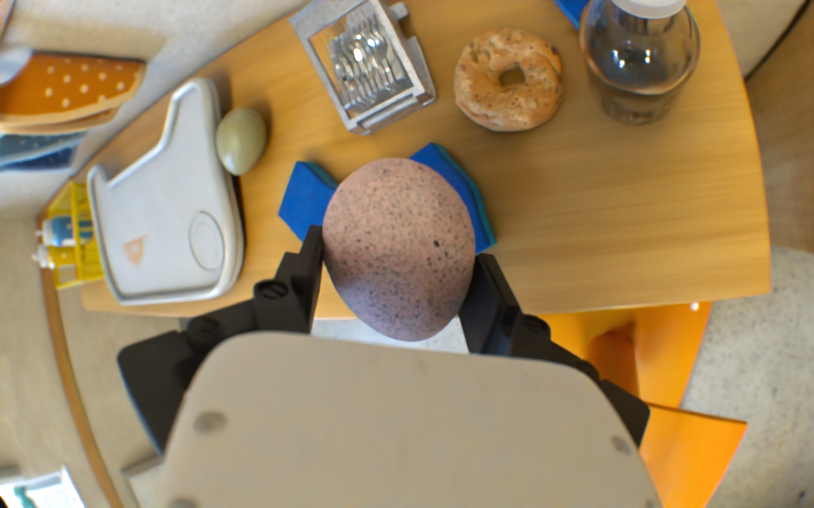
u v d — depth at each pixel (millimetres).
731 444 375
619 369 769
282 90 431
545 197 315
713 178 253
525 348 113
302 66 415
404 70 321
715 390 892
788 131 557
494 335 134
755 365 834
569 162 303
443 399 76
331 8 306
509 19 311
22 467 806
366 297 135
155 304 609
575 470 65
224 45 478
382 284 130
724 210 251
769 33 475
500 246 335
